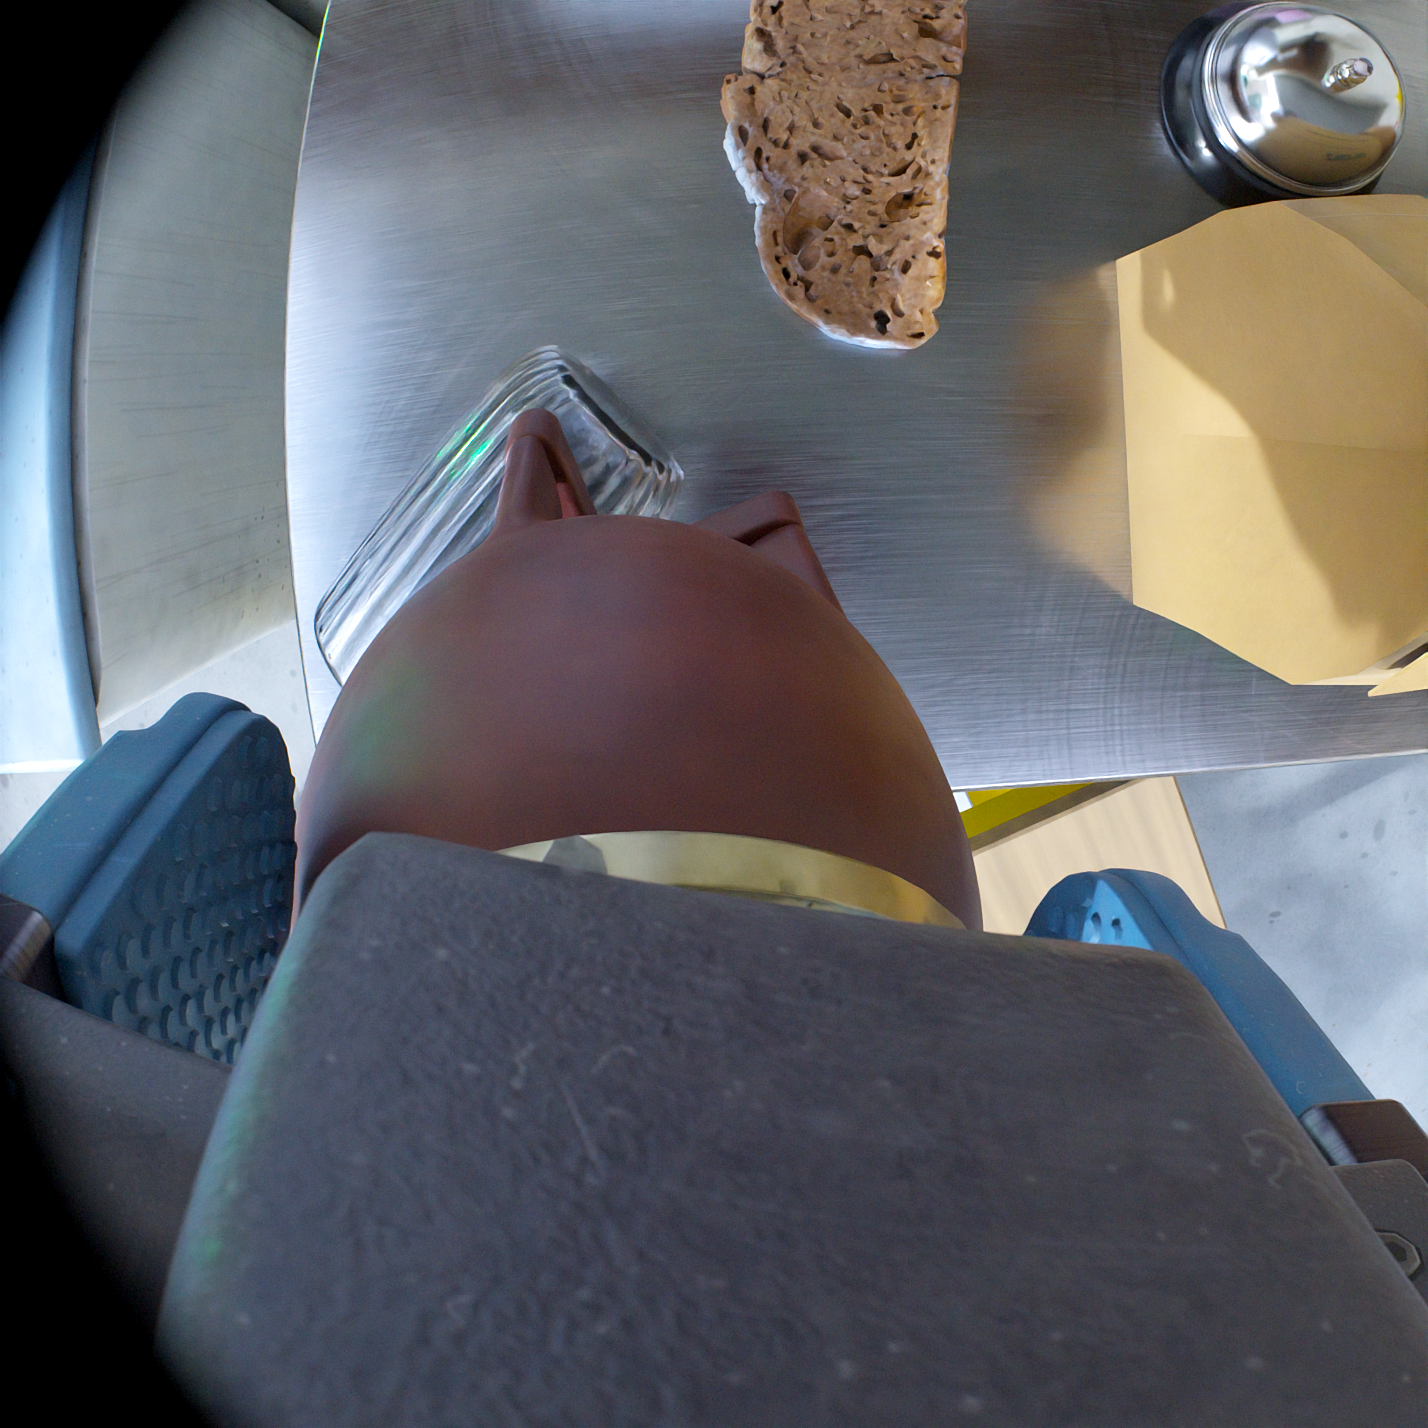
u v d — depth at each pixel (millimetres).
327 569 260
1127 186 290
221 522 372
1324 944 1434
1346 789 1367
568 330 263
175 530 327
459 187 239
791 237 261
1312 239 186
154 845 52
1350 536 210
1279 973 1428
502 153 240
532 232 251
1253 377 243
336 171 224
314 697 269
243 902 72
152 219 258
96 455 253
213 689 951
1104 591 325
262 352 396
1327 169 268
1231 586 259
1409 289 153
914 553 308
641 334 269
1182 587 286
